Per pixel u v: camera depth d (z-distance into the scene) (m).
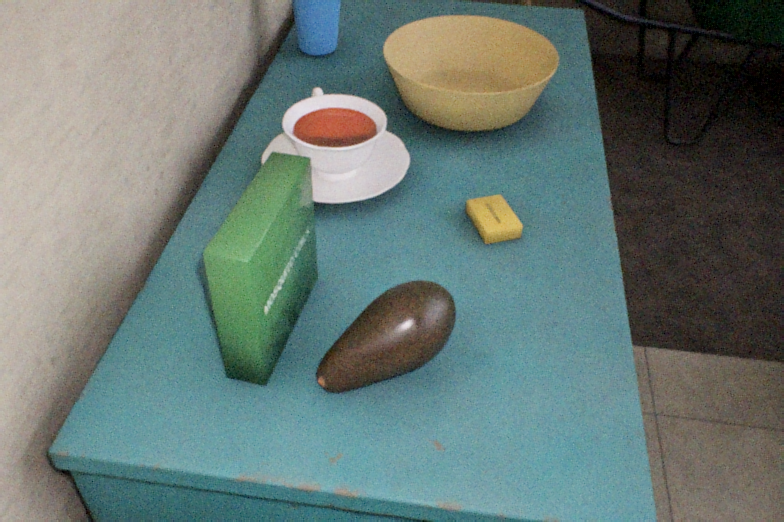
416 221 0.706
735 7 2.114
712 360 1.722
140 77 0.644
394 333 0.519
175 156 0.739
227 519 0.556
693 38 2.641
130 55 0.621
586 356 0.580
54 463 0.514
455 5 1.100
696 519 1.416
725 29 2.197
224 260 0.474
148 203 0.688
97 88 0.573
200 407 0.536
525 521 0.477
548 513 0.478
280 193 0.525
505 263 0.662
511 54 0.893
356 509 0.497
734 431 1.572
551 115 0.861
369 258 0.664
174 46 0.708
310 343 0.585
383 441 0.517
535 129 0.837
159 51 0.676
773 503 1.444
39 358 0.532
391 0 1.110
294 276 0.573
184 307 0.613
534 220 0.710
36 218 0.510
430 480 0.494
